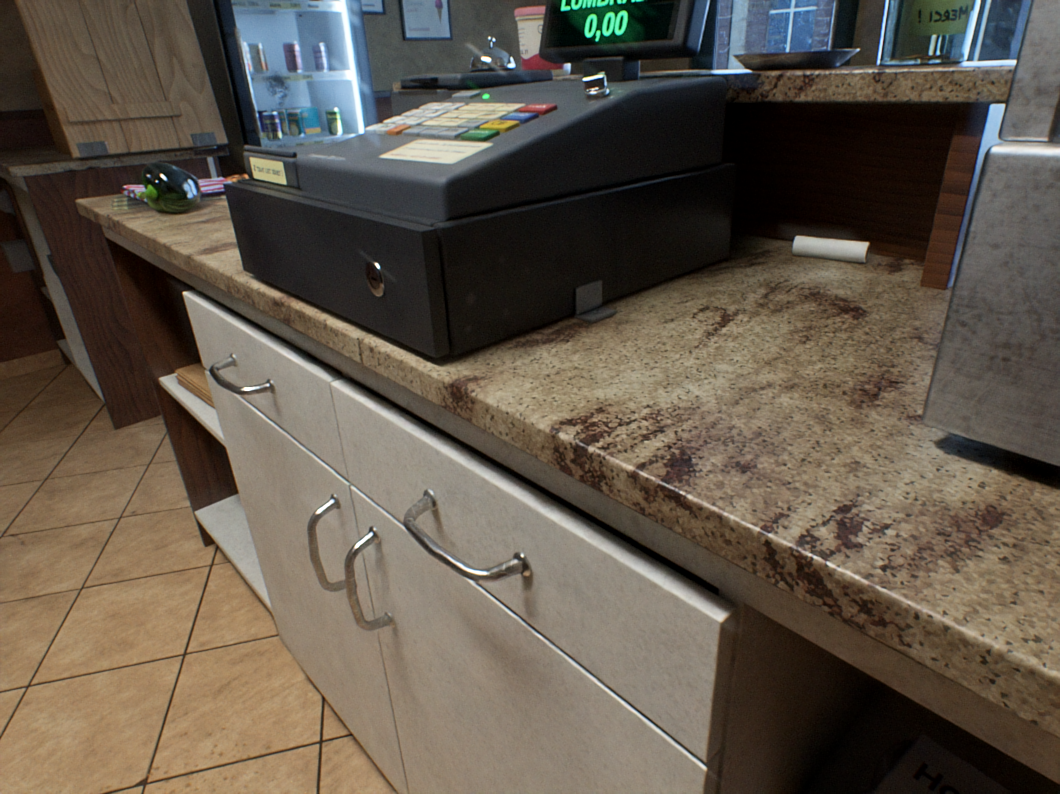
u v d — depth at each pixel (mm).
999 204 325
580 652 512
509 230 536
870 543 320
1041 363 334
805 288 678
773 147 832
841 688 635
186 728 1296
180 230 1061
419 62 3774
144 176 1171
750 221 887
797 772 613
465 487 563
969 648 270
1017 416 349
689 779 461
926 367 497
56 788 1196
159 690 1379
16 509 1992
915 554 312
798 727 568
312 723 1295
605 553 448
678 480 374
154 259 1179
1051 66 307
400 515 686
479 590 607
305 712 1318
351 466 743
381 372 587
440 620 698
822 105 773
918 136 712
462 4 3851
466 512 576
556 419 444
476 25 3952
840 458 389
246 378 932
